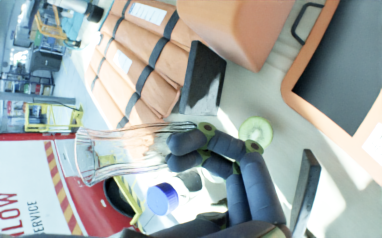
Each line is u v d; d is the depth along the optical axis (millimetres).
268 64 235
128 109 407
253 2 126
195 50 202
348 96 151
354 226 131
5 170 1429
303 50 191
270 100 233
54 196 1640
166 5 364
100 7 611
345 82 153
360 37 134
